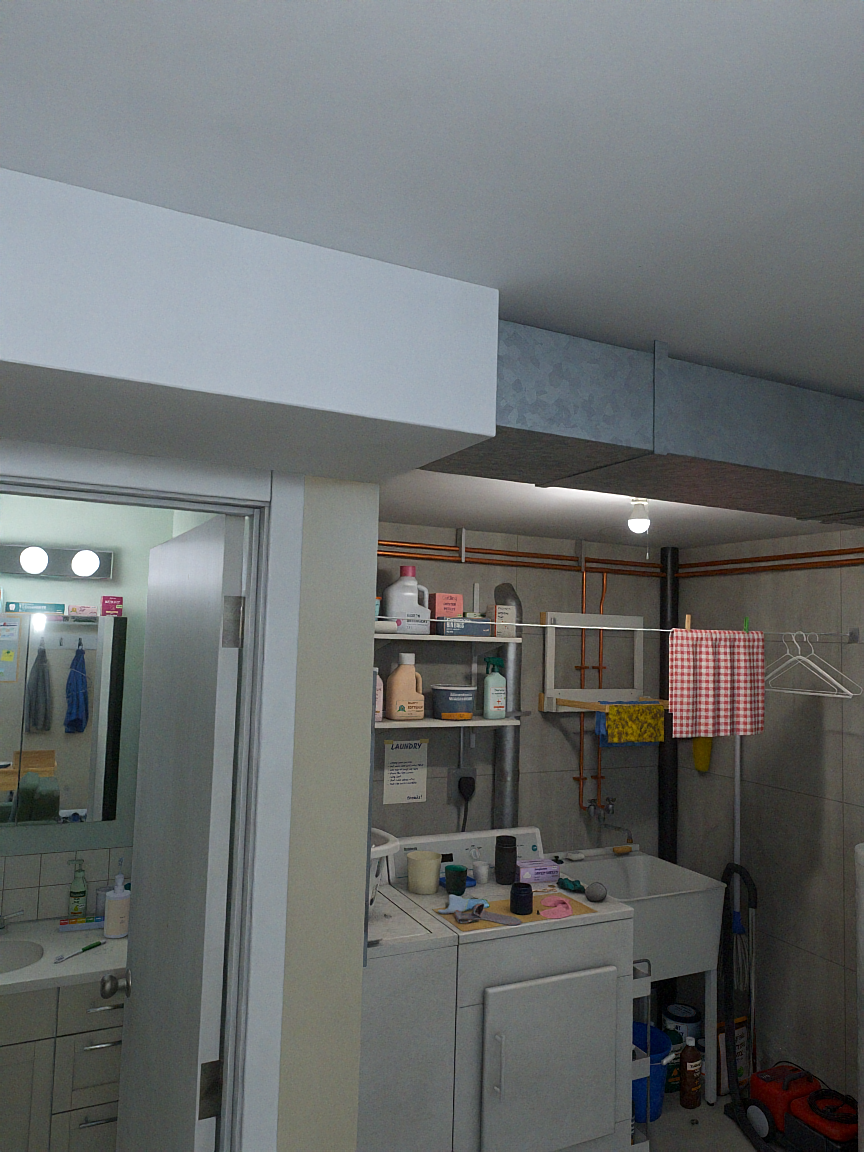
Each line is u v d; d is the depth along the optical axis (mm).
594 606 3764
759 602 3506
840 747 3114
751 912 3230
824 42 621
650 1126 3058
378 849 2520
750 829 3476
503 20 609
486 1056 2456
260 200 874
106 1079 2350
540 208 873
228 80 685
